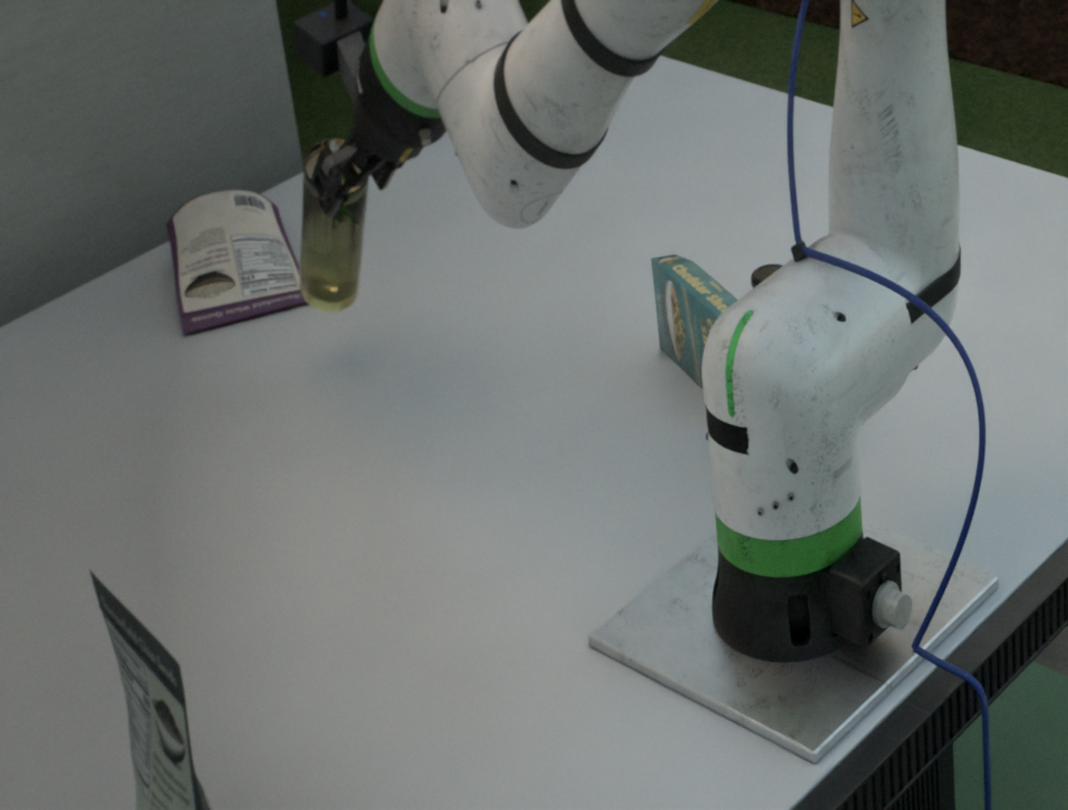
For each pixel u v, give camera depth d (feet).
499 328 7.832
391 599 6.478
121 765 5.897
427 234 8.488
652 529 6.722
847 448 5.964
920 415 7.206
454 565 6.609
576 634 6.292
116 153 8.602
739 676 6.033
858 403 5.972
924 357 6.346
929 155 6.073
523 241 8.400
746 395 5.774
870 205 6.101
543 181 6.113
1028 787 9.015
